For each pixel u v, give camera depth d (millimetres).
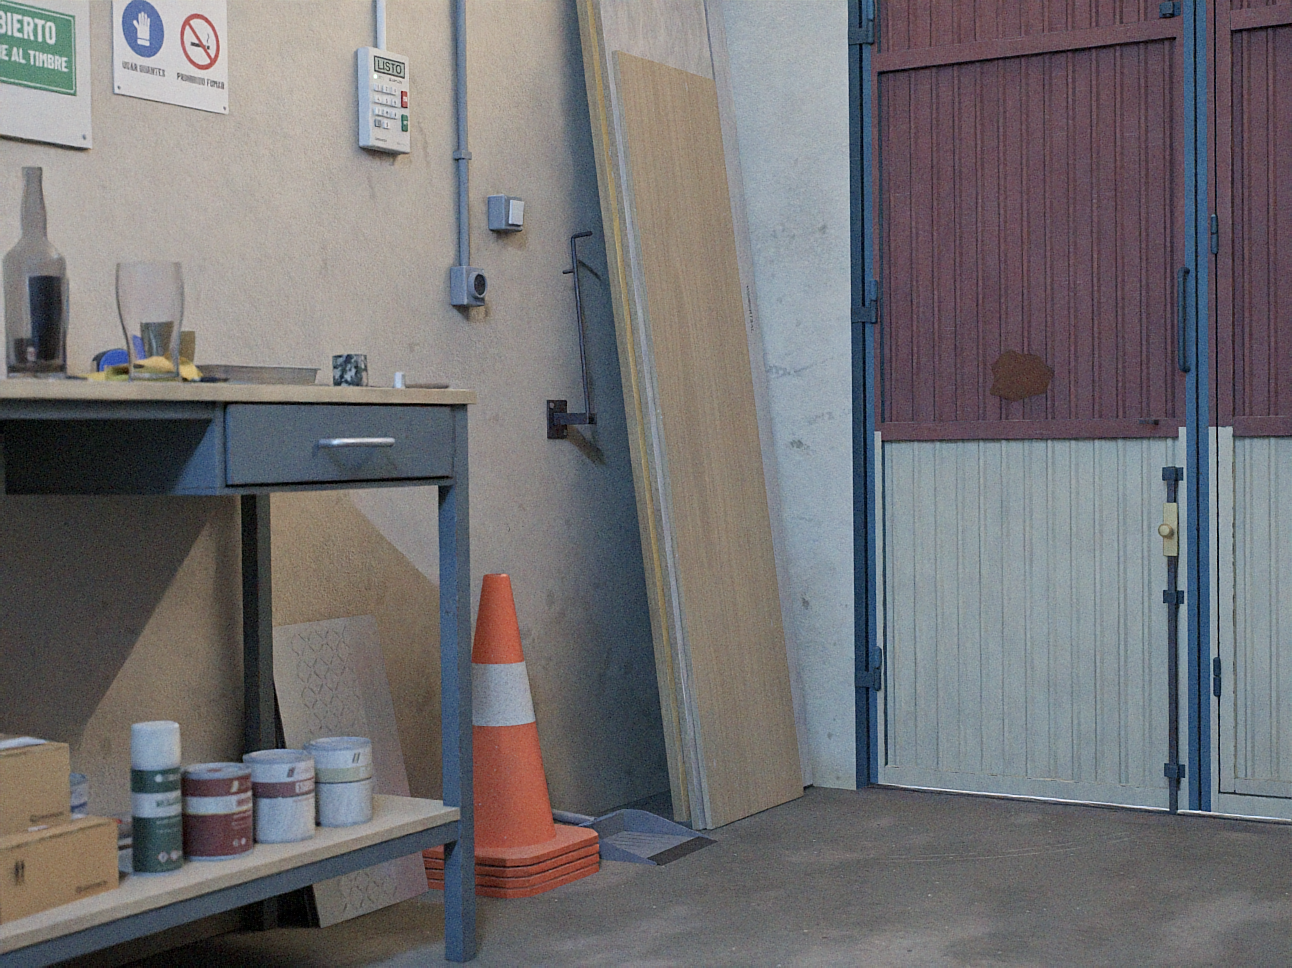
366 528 3513
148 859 2533
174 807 2546
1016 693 4227
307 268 3375
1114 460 4101
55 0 2878
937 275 4288
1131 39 4035
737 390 4302
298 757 2756
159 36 3069
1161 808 4084
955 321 4272
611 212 4009
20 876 2319
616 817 3937
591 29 4027
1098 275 4103
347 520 3467
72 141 2906
